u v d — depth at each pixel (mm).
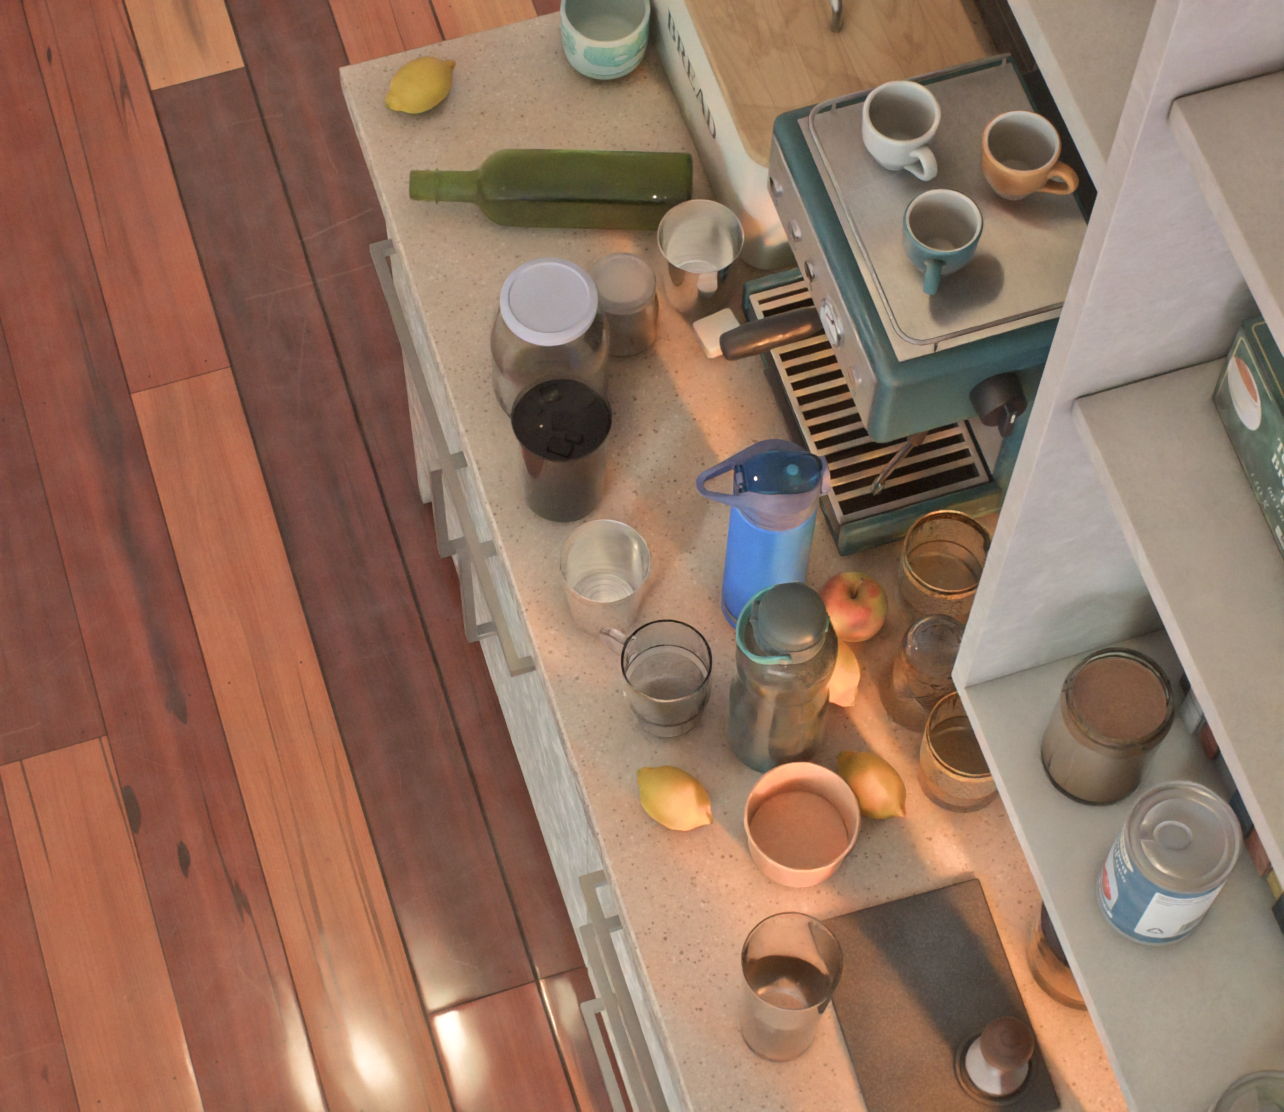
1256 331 1418
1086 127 1870
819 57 2400
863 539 2356
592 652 2347
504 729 3283
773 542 2181
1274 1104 1685
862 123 2161
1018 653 1824
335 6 3753
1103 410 1489
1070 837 1803
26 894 3186
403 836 3222
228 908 3181
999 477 2348
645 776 2263
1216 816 1698
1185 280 1408
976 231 2102
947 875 2261
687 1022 2204
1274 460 1426
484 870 3204
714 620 2362
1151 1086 1730
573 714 2322
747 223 2461
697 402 2457
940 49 2405
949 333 2105
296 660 3321
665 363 2474
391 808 3237
